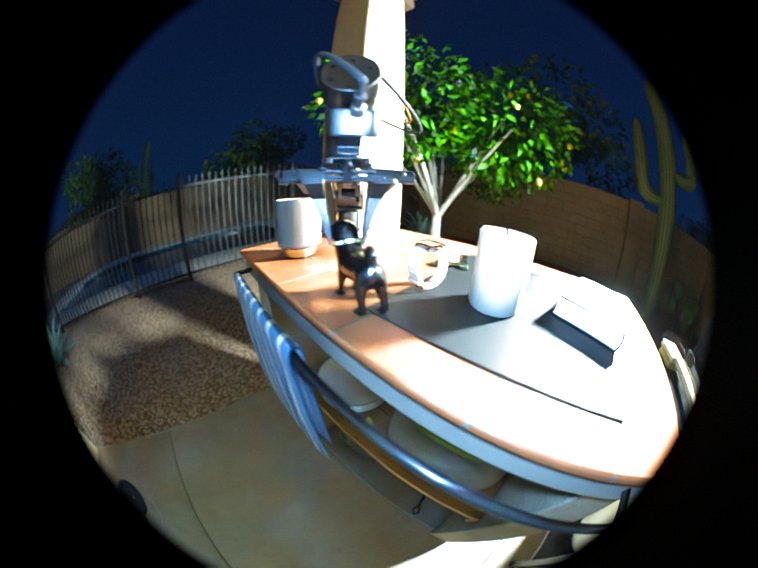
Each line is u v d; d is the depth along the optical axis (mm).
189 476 375
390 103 762
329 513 460
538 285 336
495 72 1149
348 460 684
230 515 299
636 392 77
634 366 109
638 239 1925
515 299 228
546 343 186
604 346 158
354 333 215
